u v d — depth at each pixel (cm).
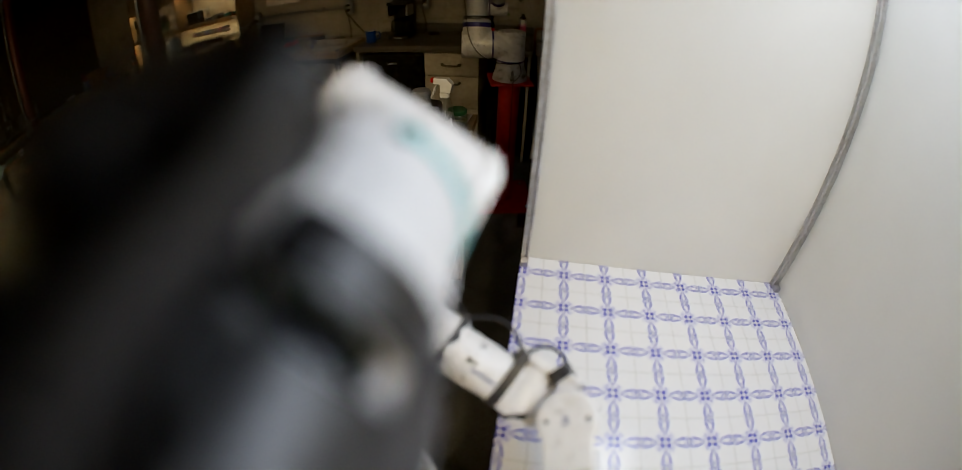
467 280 201.9
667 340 75.8
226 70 5.7
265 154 6.3
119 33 325.8
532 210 86.4
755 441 53.7
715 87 62.4
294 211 10.3
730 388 64.3
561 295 87.3
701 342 74.5
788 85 57.0
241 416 6.1
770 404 59.3
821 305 64.4
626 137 73.4
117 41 333.3
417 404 10.7
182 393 6.0
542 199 86.5
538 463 56.6
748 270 86.6
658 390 66.3
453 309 186.3
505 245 224.0
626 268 94.0
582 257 94.5
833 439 47.2
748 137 66.3
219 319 7.5
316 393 7.5
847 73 50.0
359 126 15.4
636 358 72.7
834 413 50.0
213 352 7.0
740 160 69.9
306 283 9.2
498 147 235.4
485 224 239.4
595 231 89.0
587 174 80.4
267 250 9.0
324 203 10.9
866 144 51.2
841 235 60.1
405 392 10.0
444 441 133.1
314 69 7.5
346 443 7.4
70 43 290.1
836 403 50.4
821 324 63.1
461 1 284.8
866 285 49.5
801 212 72.7
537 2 275.5
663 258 89.9
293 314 12.1
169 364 6.1
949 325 23.9
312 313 12.1
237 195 5.7
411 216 13.6
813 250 70.7
